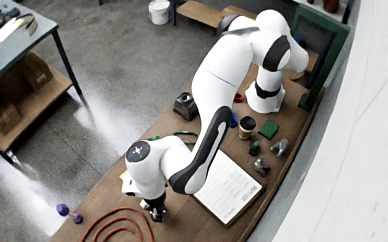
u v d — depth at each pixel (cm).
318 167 45.7
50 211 168.6
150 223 89.5
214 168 102.2
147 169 64.4
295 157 100.1
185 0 319.2
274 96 113.1
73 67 258.2
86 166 193.8
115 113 224.5
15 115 185.2
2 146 176.1
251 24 64.7
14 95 209.2
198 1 308.5
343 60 94.3
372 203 16.1
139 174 64.6
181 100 110.2
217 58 59.7
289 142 111.2
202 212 92.9
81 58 266.5
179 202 94.9
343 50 113.6
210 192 96.4
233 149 108.7
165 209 93.0
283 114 120.0
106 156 200.1
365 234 14.2
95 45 279.3
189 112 112.5
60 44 184.4
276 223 52.8
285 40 63.0
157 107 229.6
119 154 201.7
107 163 196.6
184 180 62.3
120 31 294.4
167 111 118.9
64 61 198.1
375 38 43.2
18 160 191.1
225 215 91.1
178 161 65.2
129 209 92.2
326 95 102.9
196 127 114.5
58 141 205.3
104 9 327.1
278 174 102.3
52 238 81.6
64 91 216.0
